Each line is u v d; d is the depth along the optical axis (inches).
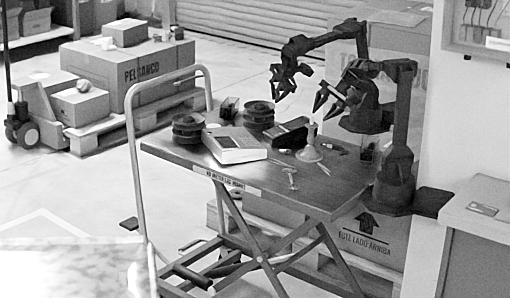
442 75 79.71
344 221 115.28
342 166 92.62
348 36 98.34
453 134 79.57
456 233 70.25
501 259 66.45
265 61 244.59
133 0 313.07
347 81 91.48
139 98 189.25
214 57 251.40
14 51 265.98
